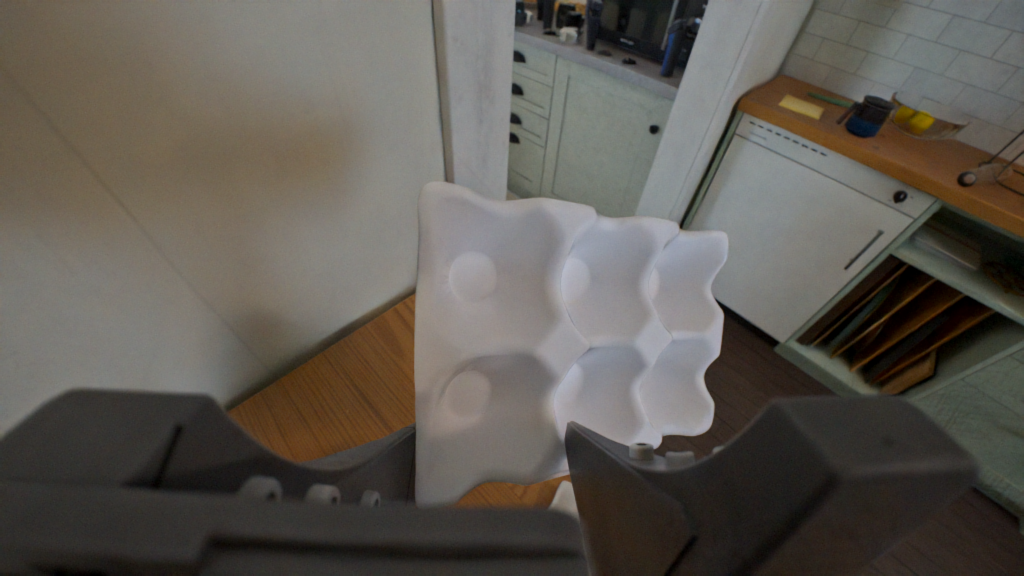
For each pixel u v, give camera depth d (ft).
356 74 1.022
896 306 3.811
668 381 0.666
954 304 3.817
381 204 1.371
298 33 0.858
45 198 0.690
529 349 0.442
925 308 3.780
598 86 4.461
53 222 0.720
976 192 2.766
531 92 5.321
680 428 0.611
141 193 0.812
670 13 3.761
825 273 4.001
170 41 0.699
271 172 1.013
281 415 1.316
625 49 4.467
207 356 1.189
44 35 0.571
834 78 4.022
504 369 0.490
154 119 0.754
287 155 1.018
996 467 3.558
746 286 4.855
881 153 3.086
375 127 1.167
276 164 1.010
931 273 3.240
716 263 0.616
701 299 0.631
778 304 4.628
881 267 3.643
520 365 0.470
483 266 0.509
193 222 0.934
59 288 0.789
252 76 0.843
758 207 4.215
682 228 5.158
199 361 1.176
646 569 0.228
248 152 0.938
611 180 5.131
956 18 3.084
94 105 0.670
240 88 0.840
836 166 3.420
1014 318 2.914
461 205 0.391
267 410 1.323
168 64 0.718
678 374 0.658
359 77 1.033
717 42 3.148
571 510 1.076
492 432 0.497
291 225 1.154
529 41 4.672
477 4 1.089
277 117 0.940
